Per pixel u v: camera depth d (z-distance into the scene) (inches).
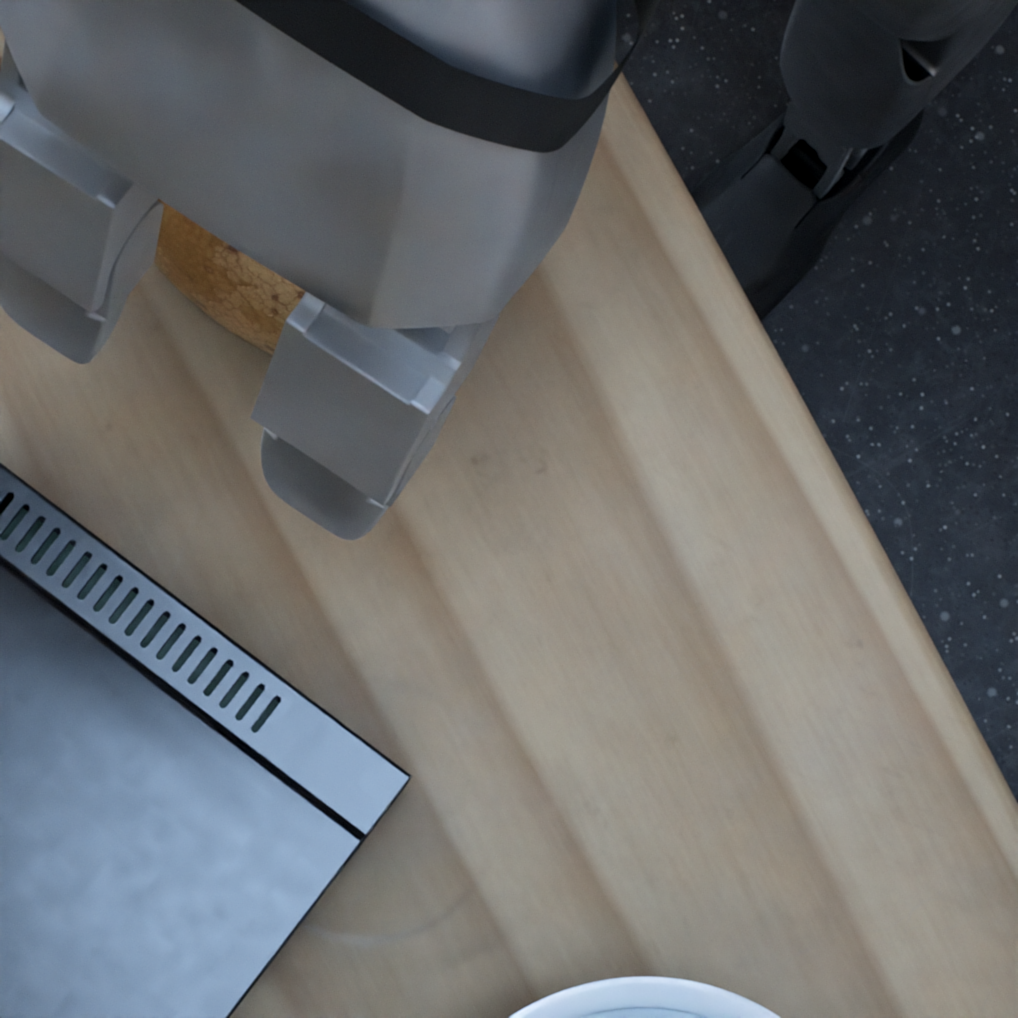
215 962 21.55
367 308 14.54
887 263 54.92
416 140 13.27
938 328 54.76
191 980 21.55
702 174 55.24
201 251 21.39
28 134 15.78
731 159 54.30
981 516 54.40
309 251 14.39
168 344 23.38
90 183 15.73
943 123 55.12
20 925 21.64
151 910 21.61
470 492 23.16
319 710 21.85
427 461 23.20
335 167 13.74
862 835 22.77
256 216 14.40
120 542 23.25
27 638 21.84
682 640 22.98
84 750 21.74
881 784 22.80
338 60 13.03
